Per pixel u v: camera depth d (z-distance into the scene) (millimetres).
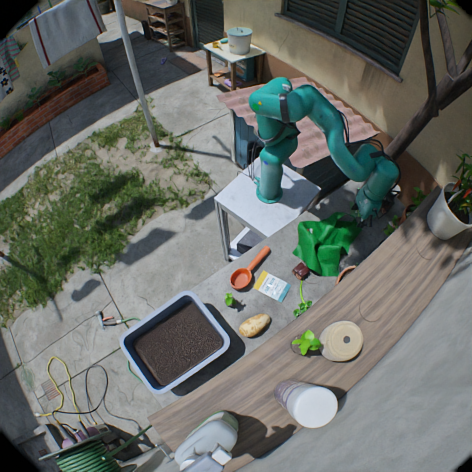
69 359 1631
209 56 2538
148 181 2303
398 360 416
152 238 2072
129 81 3044
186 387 884
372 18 1326
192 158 2413
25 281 1856
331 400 283
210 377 904
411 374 324
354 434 284
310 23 1748
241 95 1784
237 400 464
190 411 451
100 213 2154
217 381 480
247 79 2654
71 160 2435
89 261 1952
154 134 2327
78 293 1861
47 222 2104
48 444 1243
